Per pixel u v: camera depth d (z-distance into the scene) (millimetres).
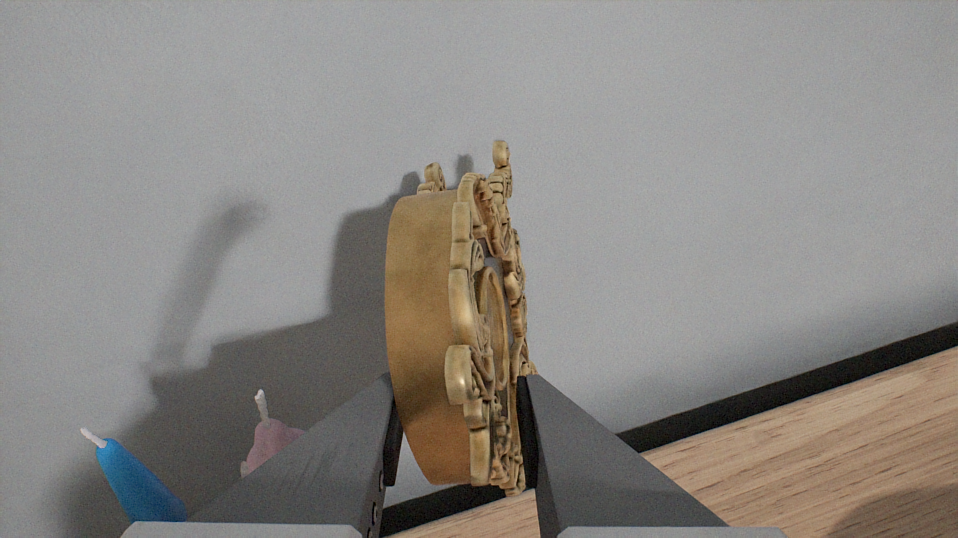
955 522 354
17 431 288
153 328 275
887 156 343
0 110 205
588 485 114
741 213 337
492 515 372
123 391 291
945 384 411
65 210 232
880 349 472
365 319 307
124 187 233
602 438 131
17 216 228
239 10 208
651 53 263
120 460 194
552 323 347
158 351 283
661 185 309
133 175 232
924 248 408
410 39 231
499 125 263
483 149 268
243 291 277
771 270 375
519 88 255
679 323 380
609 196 304
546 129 271
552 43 247
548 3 237
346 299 296
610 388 401
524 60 248
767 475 378
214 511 104
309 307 292
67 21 196
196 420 316
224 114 228
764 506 366
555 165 283
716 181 318
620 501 110
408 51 233
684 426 457
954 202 387
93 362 277
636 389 410
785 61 285
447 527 369
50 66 202
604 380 394
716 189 321
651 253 336
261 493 109
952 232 406
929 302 451
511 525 367
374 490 119
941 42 304
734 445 392
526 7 236
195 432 320
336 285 289
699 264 353
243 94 225
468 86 248
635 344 380
